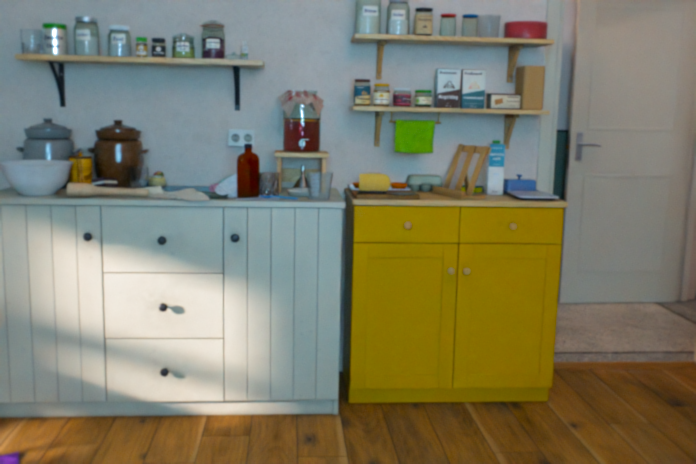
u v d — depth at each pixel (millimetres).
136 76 3316
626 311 4822
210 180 3413
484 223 3094
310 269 2960
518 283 3155
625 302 5055
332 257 2959
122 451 2719
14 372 2936
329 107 3402
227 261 2930
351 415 3084
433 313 3148
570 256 4947
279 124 3397
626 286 5025
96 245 2881
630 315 4727
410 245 3086
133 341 2952
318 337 3007
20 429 2885
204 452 2725
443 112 3445
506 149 3495
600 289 5007
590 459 2735
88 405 3012
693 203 5014
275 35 3333
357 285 3095
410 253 3091
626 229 4960
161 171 3390
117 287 2913
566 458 2739
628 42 4760
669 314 4771
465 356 3181
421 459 2706
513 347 3199
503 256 3123
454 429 2969
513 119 3353
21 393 2951
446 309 3141
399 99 3248
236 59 3337
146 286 2921
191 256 2916
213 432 2894
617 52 4763
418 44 3387
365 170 3460
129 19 3276
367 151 3447
